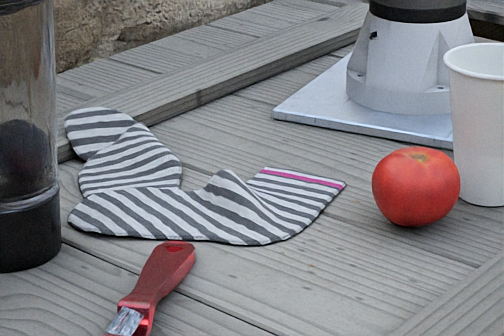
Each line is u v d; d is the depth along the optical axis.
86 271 0.817
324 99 1.096
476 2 1.434
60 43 1.330
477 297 0.743
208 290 0.790
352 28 1.280
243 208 0.873
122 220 0.872
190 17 1.481
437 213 0.847
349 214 0.896
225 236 0.854
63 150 0.989
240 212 0.873
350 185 0.944
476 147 0.882
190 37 1.314
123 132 1.023
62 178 0.962
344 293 0.785
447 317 0.721
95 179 0.951
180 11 1.466
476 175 0.894
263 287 0.794
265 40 1.242
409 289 0.789
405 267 0.817
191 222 0.871
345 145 1.021
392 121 1.043
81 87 1.165
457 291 0.750
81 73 1.204
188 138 1.039
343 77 1.153
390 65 1.052
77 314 0.763
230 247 0.848
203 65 1.168
